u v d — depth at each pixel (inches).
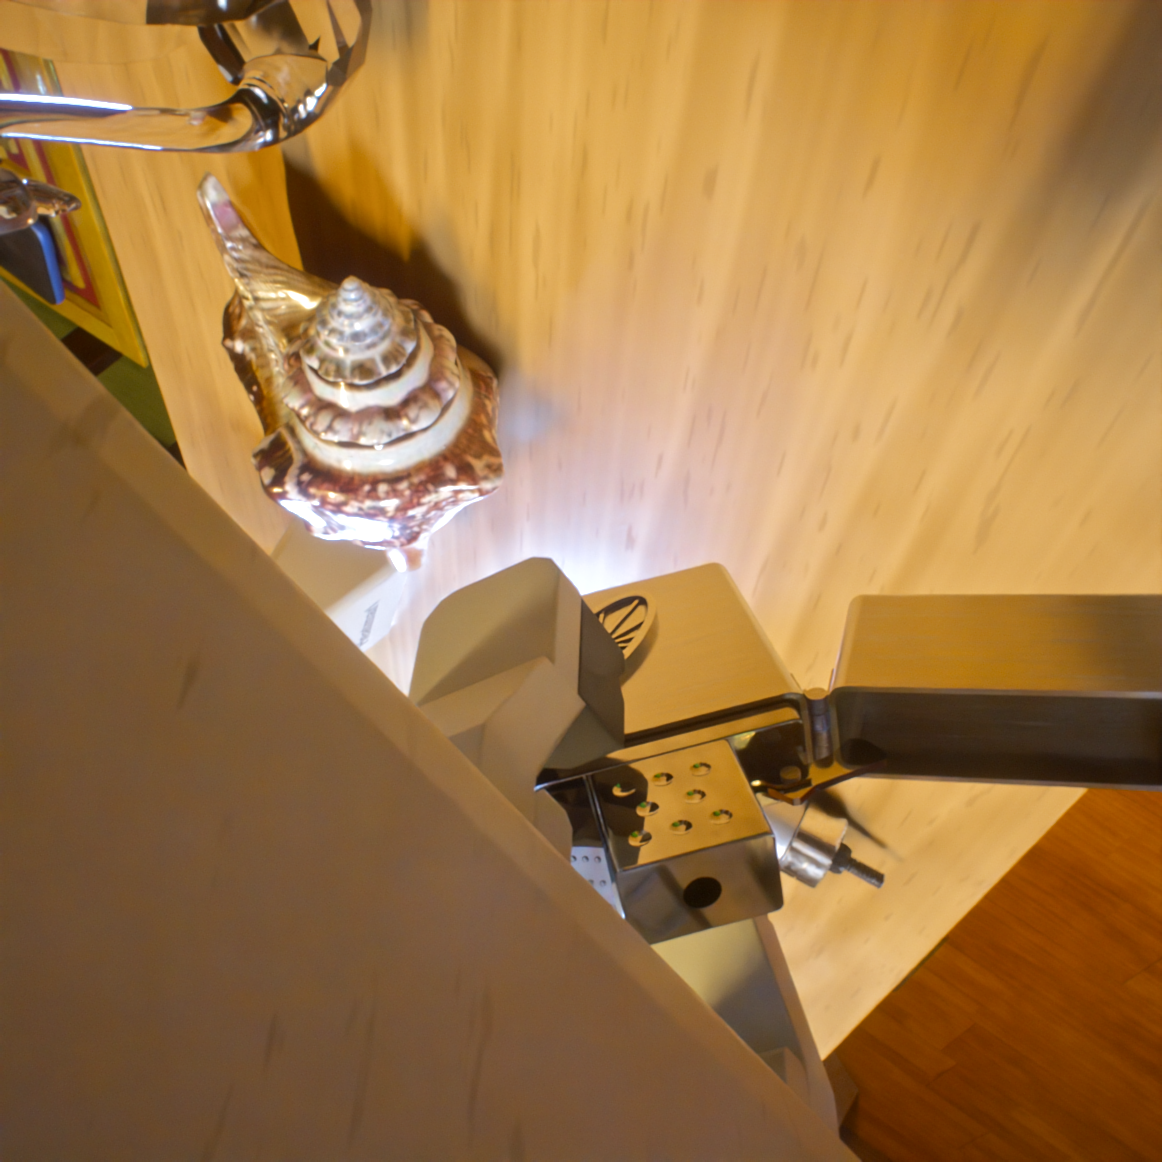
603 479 12.75
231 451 17.88
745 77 8.41
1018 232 8.00
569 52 9.15
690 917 4.95
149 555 2.37
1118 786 5.35
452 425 11.78
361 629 17.67
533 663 4.61
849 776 5.35
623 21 8.68
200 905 2.16
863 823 14.50
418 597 17.54
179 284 15.28
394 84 10.51
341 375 11.13
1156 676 5.16
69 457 2.28
